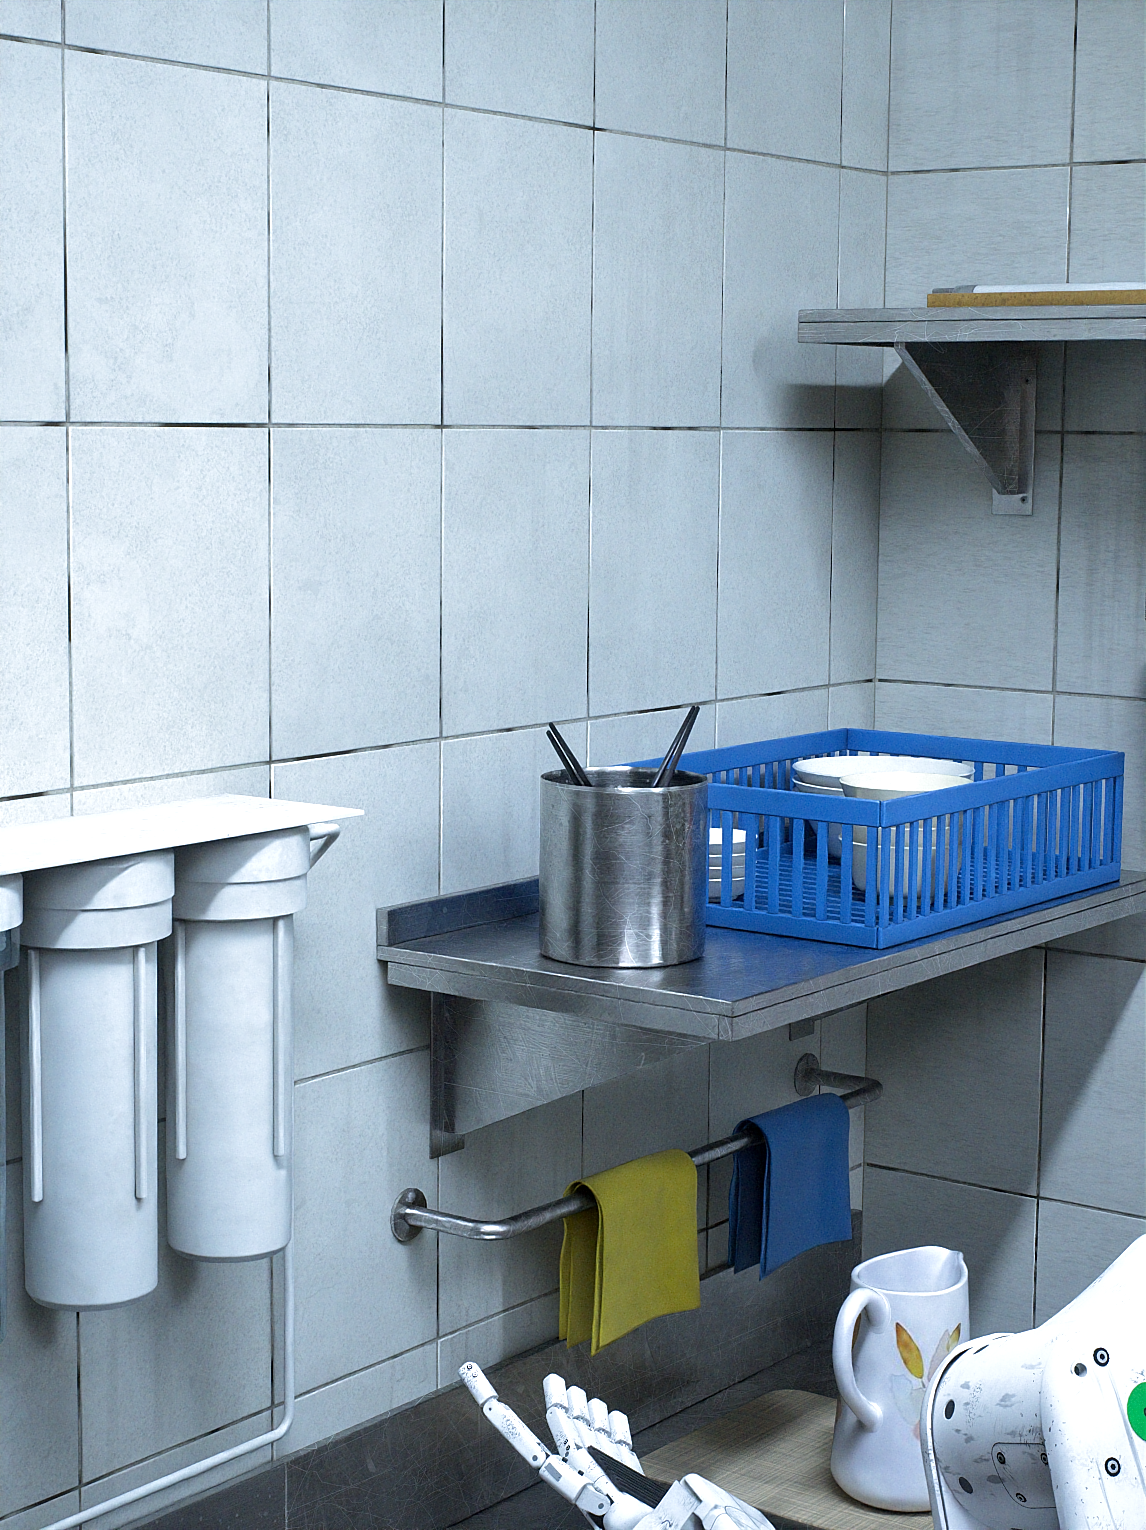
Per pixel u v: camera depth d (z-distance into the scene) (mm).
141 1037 1813
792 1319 2744
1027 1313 2760
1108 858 2519
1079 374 2630
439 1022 2262
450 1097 2271
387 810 2191
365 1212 2209
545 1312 2422
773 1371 2704
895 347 2486
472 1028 2250
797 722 2682
